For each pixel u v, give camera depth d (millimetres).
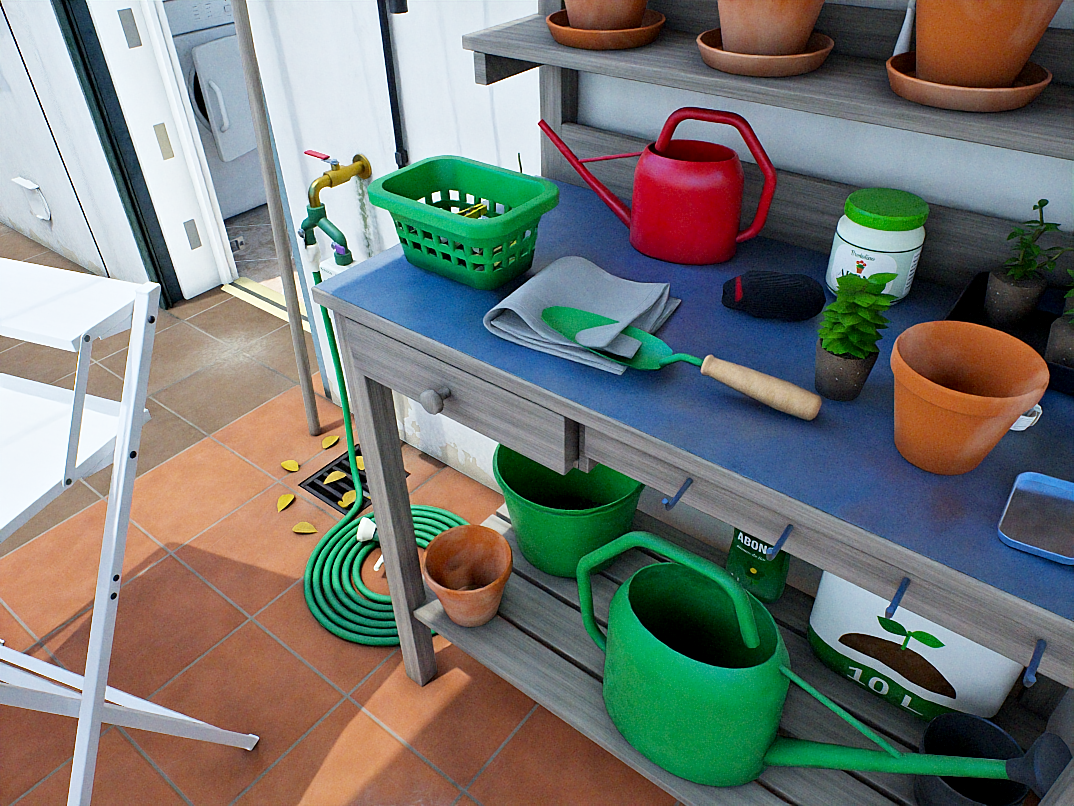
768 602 1386
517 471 1515
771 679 1017
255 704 1504
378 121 1561
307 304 2088
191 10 2825
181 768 1407
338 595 1690
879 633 1167
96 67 2276
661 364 836
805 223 1060
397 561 1312
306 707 1497
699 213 997
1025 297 864
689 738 1085
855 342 748
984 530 659
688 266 1039
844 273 938
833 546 715
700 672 1016
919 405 673
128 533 1867
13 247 3113
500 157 1409
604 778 1376
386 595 1683
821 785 1137
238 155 3037
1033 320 908
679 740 1096
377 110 1547
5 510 893
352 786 1374
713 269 1031
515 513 1386
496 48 1043
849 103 804
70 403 1051
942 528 661
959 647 1091
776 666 1021
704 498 788
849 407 794
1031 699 1212
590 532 1349
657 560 1496
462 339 910
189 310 2692
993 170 937
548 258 1066
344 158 1684
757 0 843
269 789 1373
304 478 2006
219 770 1402
